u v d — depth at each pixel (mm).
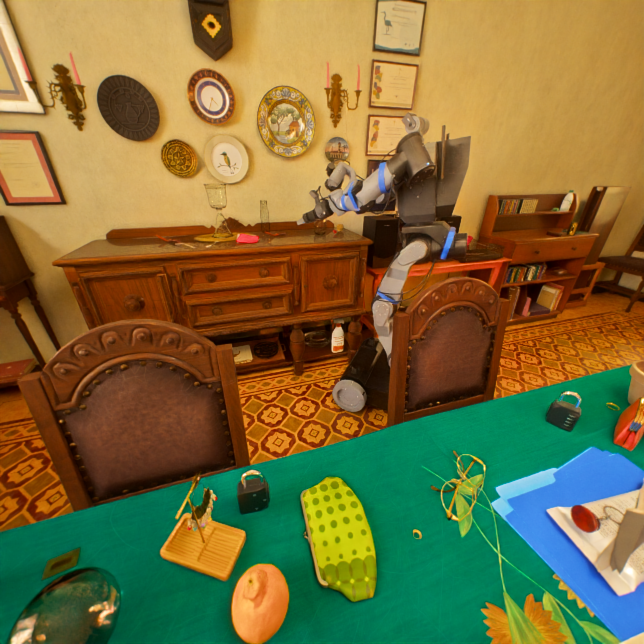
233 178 1734
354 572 399
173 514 476
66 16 1287
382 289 1519
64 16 1285
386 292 1516
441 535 449
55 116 1415
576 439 611
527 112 2121
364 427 1577
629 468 545
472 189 2271
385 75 1737
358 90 1621
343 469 548
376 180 1126
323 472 542
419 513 478
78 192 1569
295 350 1852
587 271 2849
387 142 1913
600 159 2509
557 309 2754
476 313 864
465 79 1893
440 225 1262
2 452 1438
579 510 436
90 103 1430
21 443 1485
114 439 613
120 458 632
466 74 1881
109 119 1459
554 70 2041
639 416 576
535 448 591
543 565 415
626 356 2192
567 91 2140
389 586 394
